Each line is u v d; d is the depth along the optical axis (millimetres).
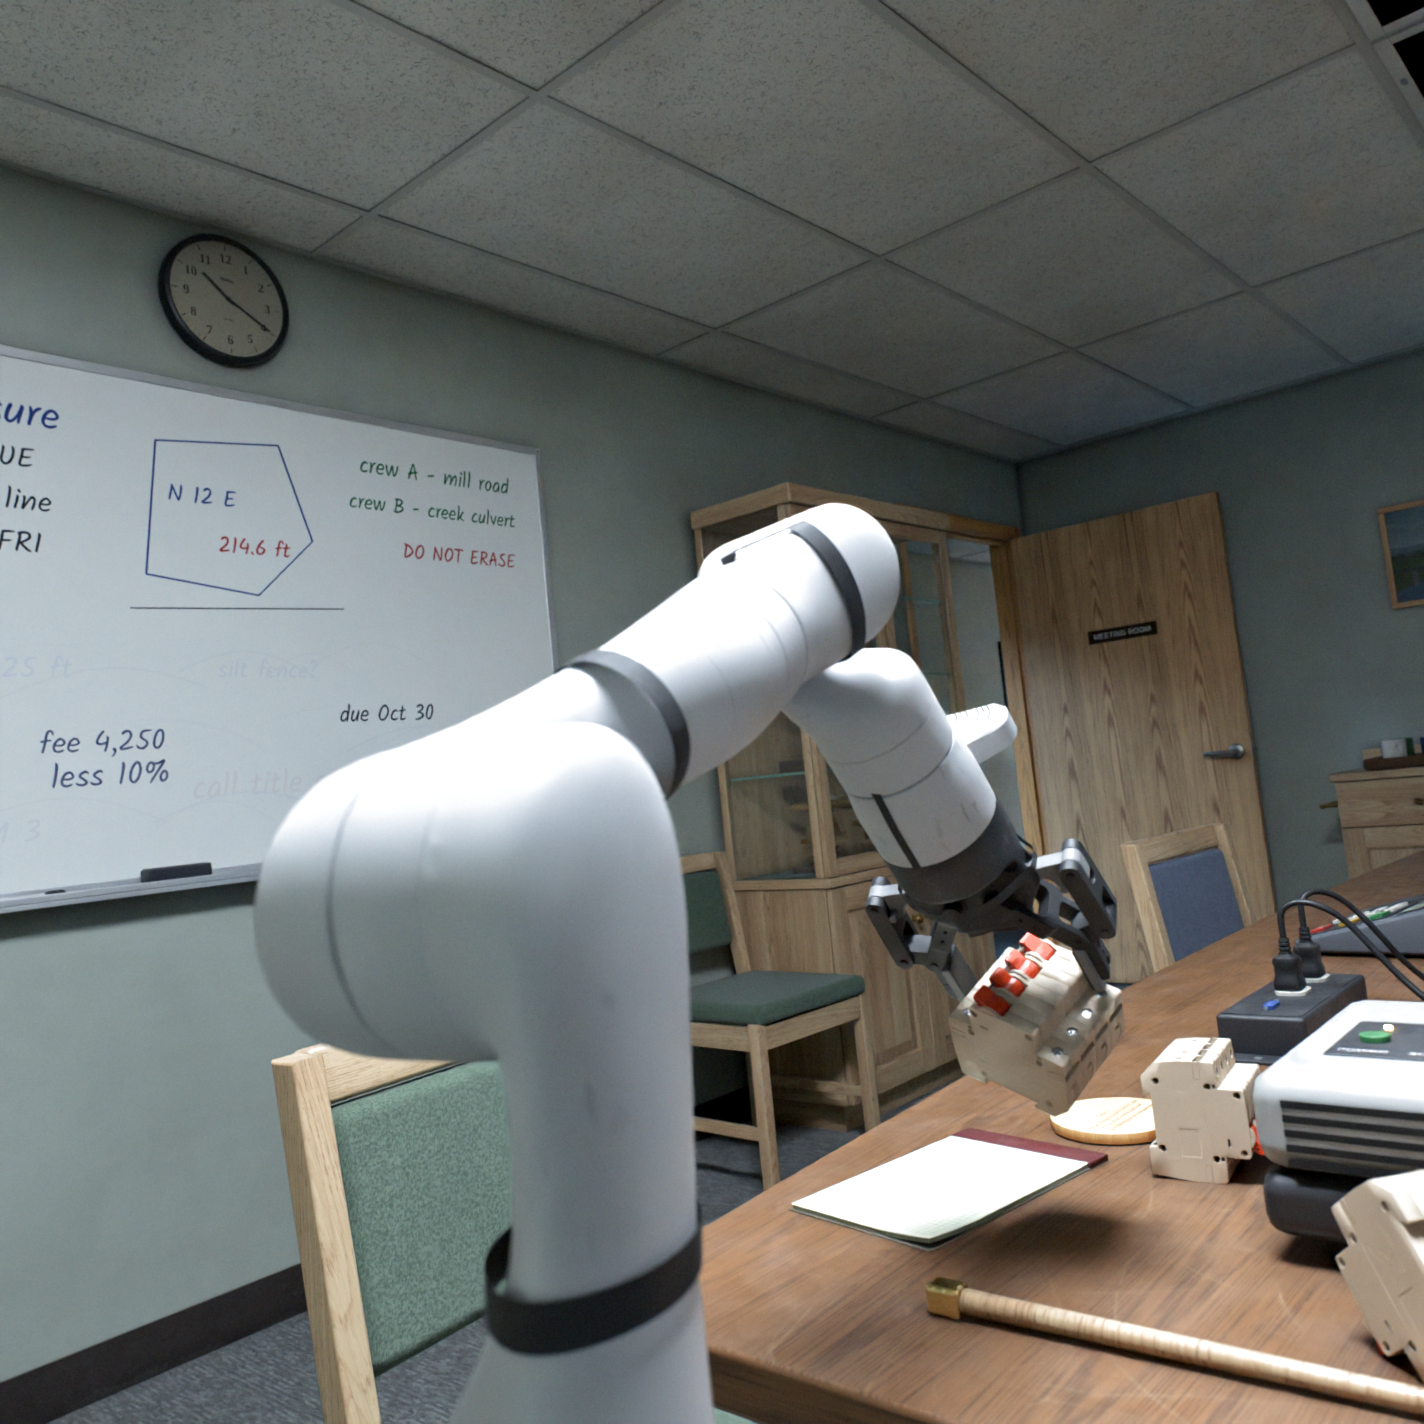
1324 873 4805
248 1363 2347
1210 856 2629
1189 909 2491
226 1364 2353
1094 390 4700
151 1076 2406
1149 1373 567
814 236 3118
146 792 2462
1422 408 4587
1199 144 2843
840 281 3418
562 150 2589
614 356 3723
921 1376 585
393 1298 1042
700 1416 317
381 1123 1082
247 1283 2491
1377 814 4234
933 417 4843
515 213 2842
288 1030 2633
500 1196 1163
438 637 3061
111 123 2335
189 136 2404
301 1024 329
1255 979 1448
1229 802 4889
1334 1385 527
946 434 5110
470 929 291
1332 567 4794
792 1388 602
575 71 2308
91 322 2527
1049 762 5418
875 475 4769
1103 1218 759
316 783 2750
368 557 2938
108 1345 2278
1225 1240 708
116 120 2328
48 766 2330
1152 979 1512
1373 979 1381
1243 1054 1103
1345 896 2066
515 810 298
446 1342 2351
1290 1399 533
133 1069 2383
